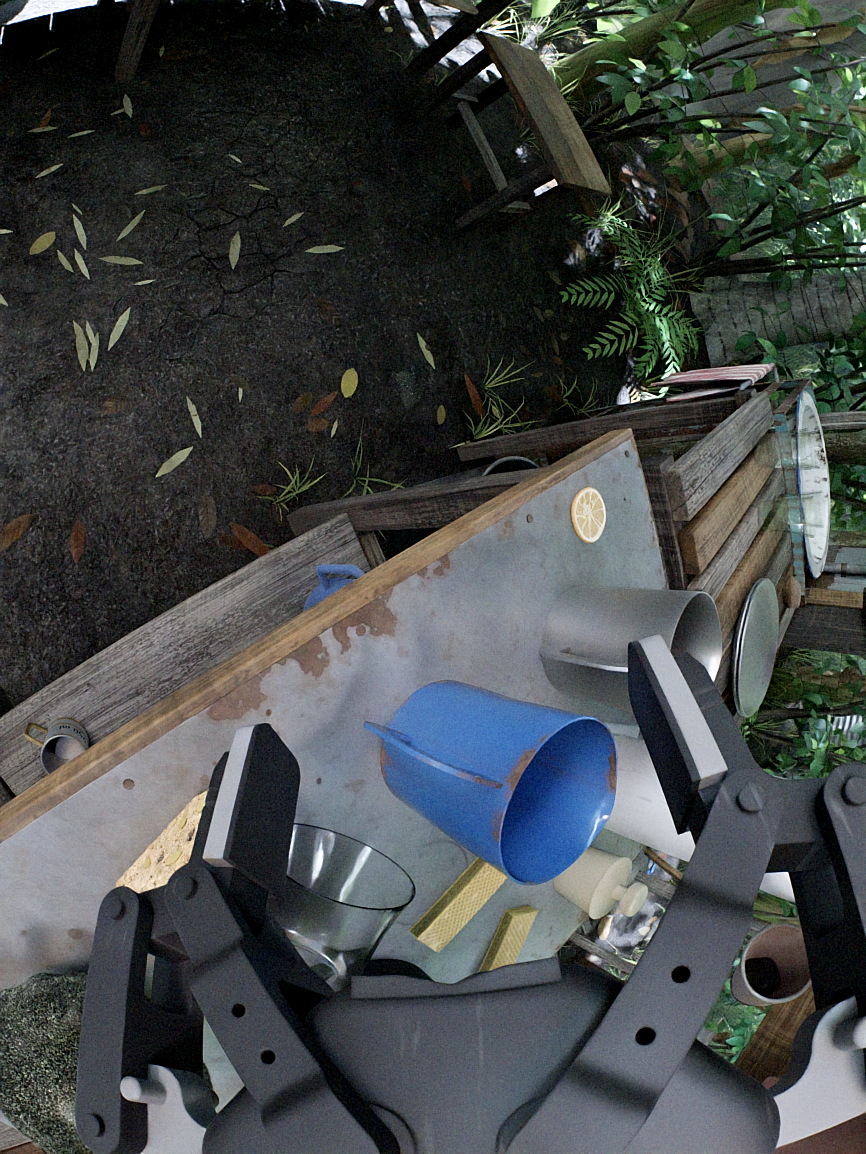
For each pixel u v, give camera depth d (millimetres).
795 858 60
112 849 216
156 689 674
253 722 265
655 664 91
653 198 1762
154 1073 51
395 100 1110
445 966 370
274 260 994
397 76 1098
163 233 830
